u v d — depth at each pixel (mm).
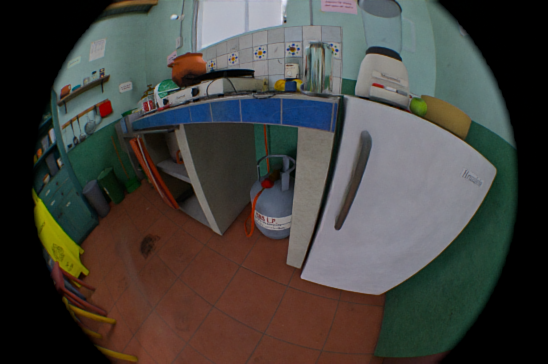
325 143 329
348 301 553
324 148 337
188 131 536
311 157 365
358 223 322
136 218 984
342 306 536
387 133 194
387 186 241
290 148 991
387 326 331
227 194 917
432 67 282
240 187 1044
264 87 487
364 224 315
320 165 366
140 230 884
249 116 327
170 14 509
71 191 412
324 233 391
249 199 1214
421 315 188
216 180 790
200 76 439
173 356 223
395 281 389
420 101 182
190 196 1203
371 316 444
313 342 394
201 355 289
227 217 968
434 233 222
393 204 253
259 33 585
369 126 203
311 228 514
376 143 212
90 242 573
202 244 871
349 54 508
